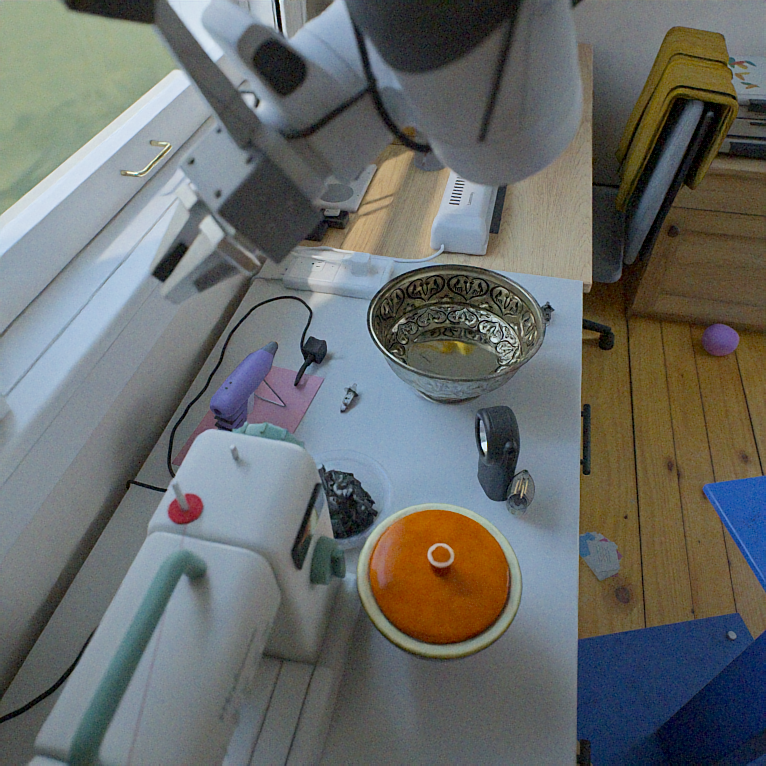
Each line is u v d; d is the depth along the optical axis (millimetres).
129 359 819
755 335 2153
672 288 2077
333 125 380
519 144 347
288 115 376
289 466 520
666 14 1939
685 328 2182
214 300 1076
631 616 1485
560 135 359
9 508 648
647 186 1547
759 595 1517
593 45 2044
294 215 409
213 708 404
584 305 2275
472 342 964
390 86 378
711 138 1427
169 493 505
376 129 395
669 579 1548
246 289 1204
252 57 343
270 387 890
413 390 963
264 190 387
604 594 1523
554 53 308
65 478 757
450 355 945
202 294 1030
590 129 1600
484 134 334
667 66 1473
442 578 621
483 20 266
